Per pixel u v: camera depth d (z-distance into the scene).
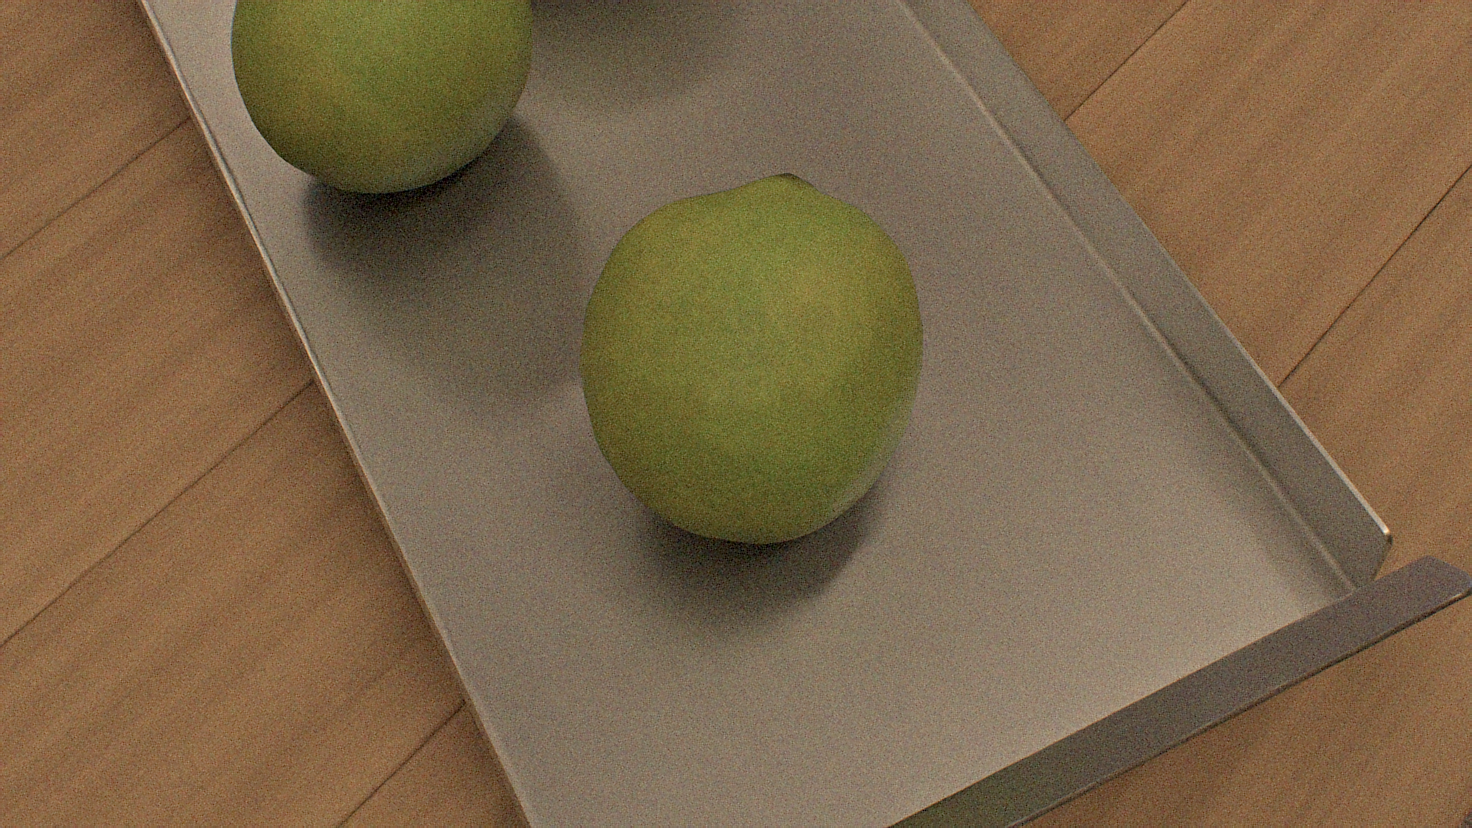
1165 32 0.485
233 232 0.456
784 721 0.385
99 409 0.430
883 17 0.488
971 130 0.468
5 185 0.466
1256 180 0.459
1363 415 0.423
